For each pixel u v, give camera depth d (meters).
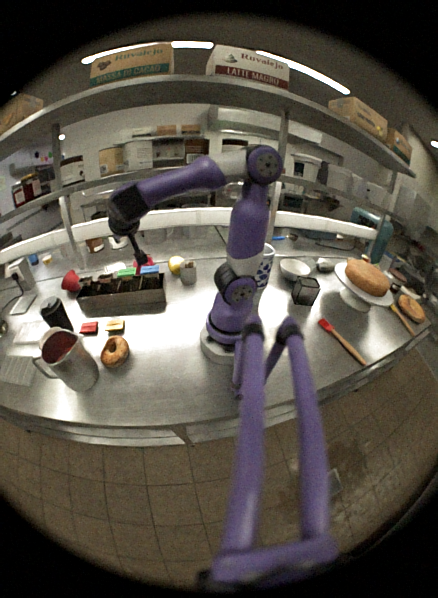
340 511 0.481
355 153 2.775
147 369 0.439
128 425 0.323
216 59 0.233
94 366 0.392
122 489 0.640
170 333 0.535
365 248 1.255
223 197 2.601
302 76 1.063
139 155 0.468
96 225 0.670
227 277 0.345
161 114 1.986
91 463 0.719
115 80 0.223
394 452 0.696
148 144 0.462
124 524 0.439
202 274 0.780
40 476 0.467
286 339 0.184
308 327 0.577
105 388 0.380
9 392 0.275
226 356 0.438
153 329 0.541
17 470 0.381
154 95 0.354
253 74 0.288
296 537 0.402
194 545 0.400
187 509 0.610
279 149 0.609
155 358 0.466
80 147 1.927
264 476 0.794
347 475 0.691
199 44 0.579
